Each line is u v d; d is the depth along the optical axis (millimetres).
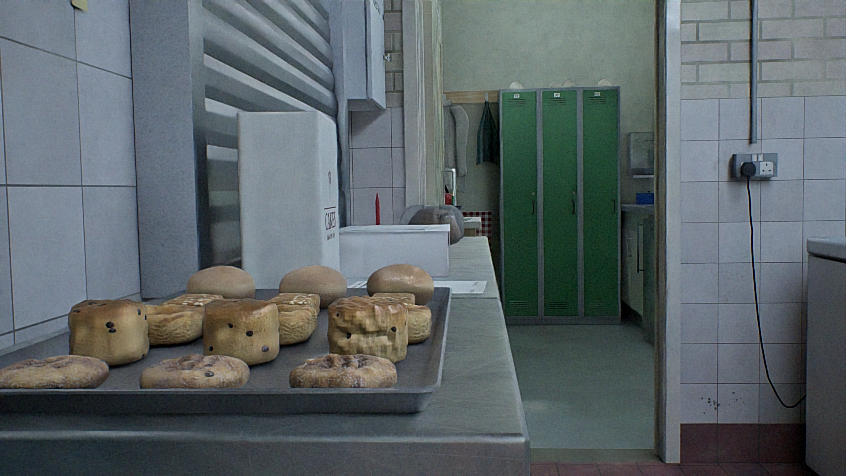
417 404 503
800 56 2796
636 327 5725
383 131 2921
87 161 959
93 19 979
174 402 510
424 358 662
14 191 807
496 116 6246
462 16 6216
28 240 831
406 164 2909
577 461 2949
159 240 1094
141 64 1080
